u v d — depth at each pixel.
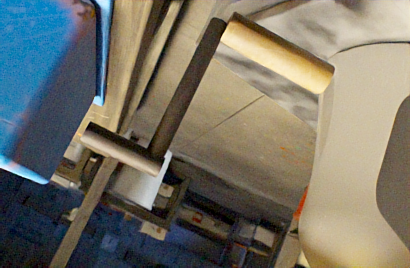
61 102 0.266
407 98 0.076
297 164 3.476
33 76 0.219
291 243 3.874
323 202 0.435
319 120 0.503
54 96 0.238
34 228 8.574
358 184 0.413
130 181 5.063
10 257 8.404
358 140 0.426
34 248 8.516
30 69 0.219
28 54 0.220
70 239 4.725
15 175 8.312
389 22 0.401
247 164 4.208
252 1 0.542
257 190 5.196
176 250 9.059
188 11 1.986
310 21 0.452
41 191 8.711
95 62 0.320
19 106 0.215
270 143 3.276
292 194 4.567
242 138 3.474
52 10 0.226
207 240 8.580
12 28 0.221
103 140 0.312
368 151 0.416
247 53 0.352
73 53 0.231
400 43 0.416
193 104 3.215
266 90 0.661
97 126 0.315
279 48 0.347
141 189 5.060
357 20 0.418
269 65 0.354
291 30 0.483
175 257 8.965
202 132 3.837
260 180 4.615
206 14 1.941
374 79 0.427
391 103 0.412
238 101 2.759
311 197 0.460
